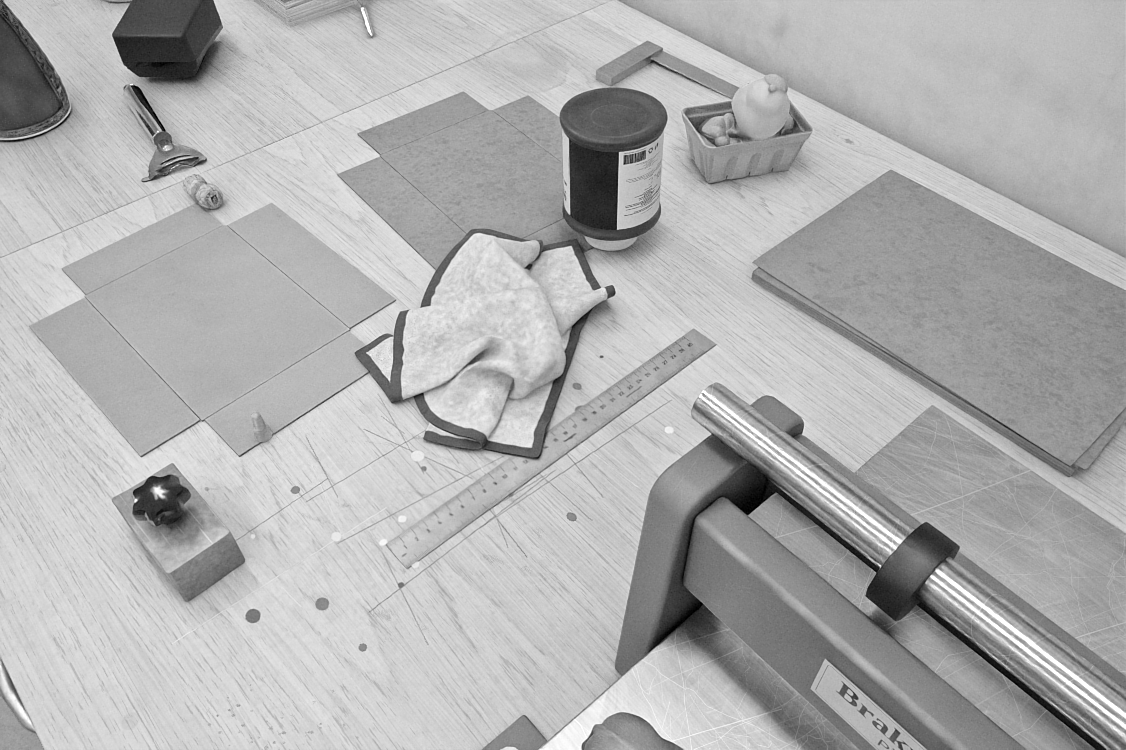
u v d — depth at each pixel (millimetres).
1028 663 338
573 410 696
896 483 564
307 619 580
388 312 770
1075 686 329
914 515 549
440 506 636
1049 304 754
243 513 634
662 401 702
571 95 1001
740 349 739
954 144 905
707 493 417
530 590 593
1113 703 324
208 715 539
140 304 775
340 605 586
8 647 568
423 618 580
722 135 858
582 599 589
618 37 1088
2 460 666
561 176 896
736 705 471
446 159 916
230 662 561
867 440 676
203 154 927
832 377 718
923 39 874
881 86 936
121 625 578
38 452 671
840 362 729
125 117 974
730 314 767
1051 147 831
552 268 801
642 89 1009
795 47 995
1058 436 660
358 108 984
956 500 556
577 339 742
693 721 465
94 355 734
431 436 674
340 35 1094
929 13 856
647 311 769
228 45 1078
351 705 542
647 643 502
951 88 877
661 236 836
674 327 756
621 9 1136
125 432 681
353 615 582
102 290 787
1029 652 338
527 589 594
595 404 699
